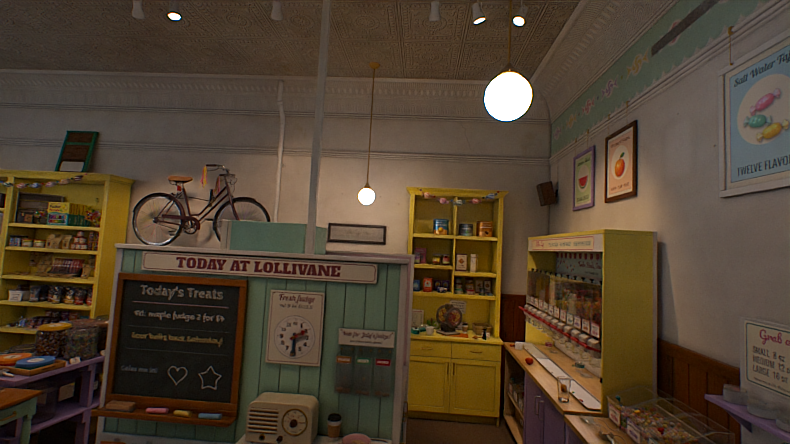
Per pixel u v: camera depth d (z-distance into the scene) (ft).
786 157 5.401
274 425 5.555
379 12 10.934
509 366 13.685
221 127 16.763
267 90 16.276
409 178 16.068
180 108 16.892
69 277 15.403
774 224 5.580
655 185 8.505
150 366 6.197
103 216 15.408
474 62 13.524
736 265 6.218
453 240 14.701
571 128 13.634
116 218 15.972
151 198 15.711
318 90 9.249
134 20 12.008
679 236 7.630
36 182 16.705
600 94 11.455
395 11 10.848
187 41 13.125
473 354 13.599
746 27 6.159
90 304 15.353
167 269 6.307
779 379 5.116
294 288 6.193
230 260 6.253
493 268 14.943
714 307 6.638
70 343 10.251
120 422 6.197
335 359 6.063
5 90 17.279
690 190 7.378
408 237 14.574
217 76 15.637
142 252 6.399
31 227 16.584
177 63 14.835
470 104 15.924
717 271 6.610
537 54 12.761
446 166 16.011
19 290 15.742
